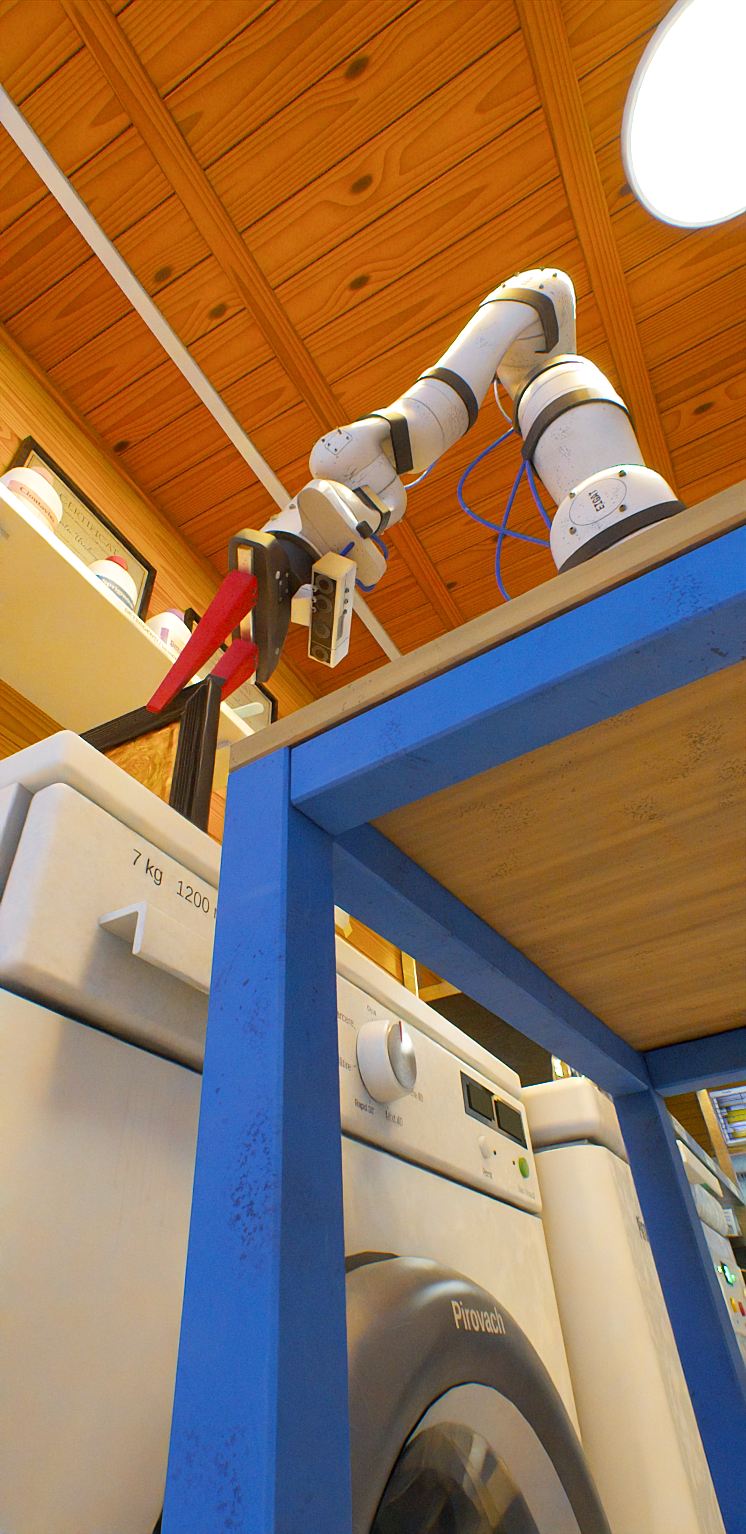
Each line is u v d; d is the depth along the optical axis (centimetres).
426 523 170.4
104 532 140.3
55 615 96.9
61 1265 25.4
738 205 124.5
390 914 33.6
